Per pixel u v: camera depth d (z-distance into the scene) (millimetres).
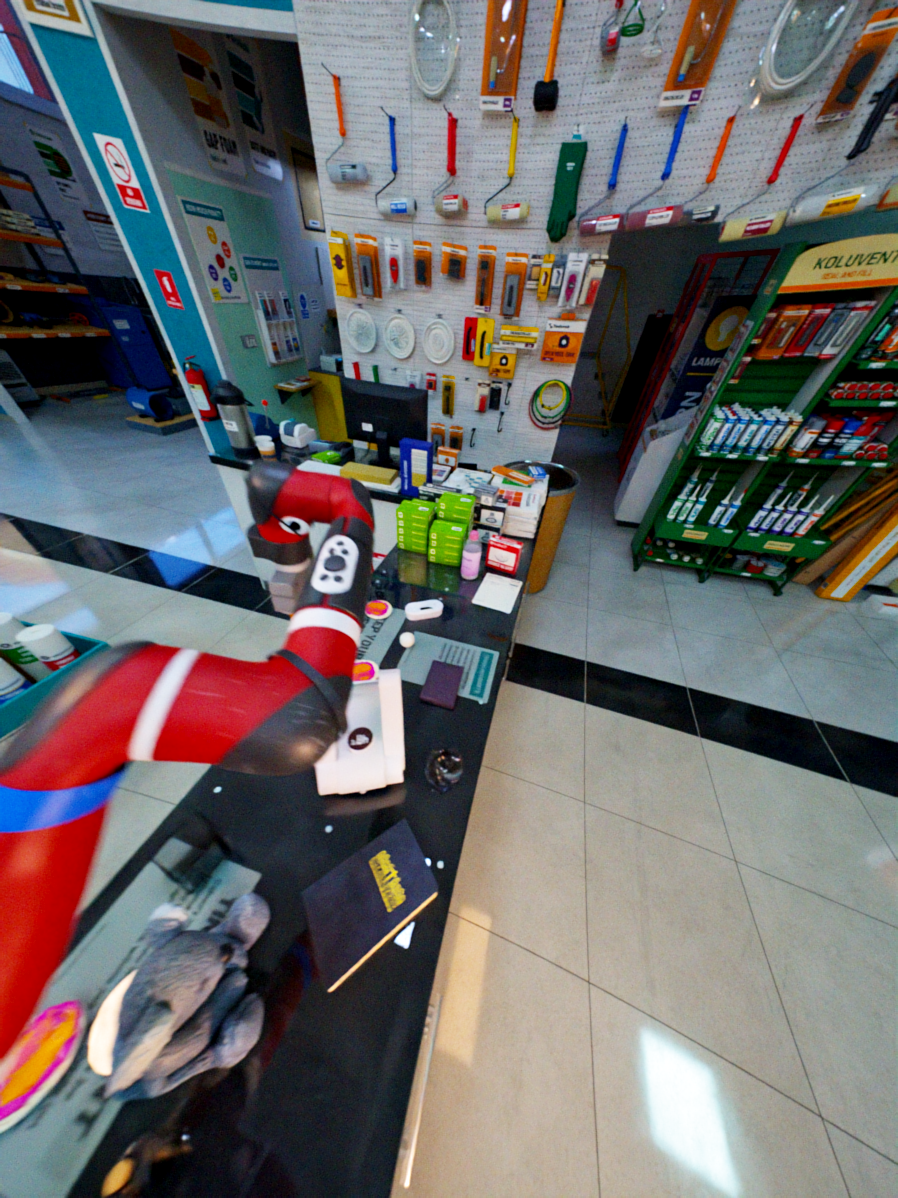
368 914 693
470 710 1058
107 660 344
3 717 1557
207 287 3490
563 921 1567
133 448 4835
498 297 2781
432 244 2736
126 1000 528
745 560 3218
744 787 2023
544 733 2157
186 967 546
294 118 4108
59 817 327
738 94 2155
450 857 797
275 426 2550
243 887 754
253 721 364
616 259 5667
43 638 1659
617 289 5361
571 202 2367
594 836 1790
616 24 2147
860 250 2281
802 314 2506
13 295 5523
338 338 5231
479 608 1395
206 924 719
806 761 2162
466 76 2345
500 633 1299
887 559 3016
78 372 6162
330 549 530
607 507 4427
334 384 4810
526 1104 1282
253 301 3907
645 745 2148
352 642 474
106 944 706
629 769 2037
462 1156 1221
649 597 3170
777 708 2405
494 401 3126
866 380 2763
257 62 3696
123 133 2995
